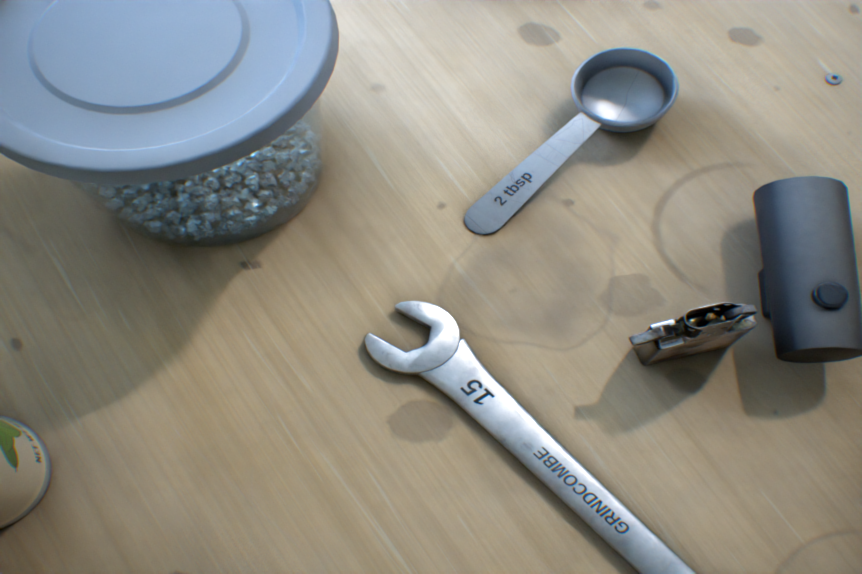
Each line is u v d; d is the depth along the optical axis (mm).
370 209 411
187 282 400
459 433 375
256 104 307
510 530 361
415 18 447
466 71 436
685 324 339
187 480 370
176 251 405
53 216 411
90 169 295
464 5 449
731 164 417
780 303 364
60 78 309
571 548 359
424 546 360
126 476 370
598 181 415
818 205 368
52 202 414
